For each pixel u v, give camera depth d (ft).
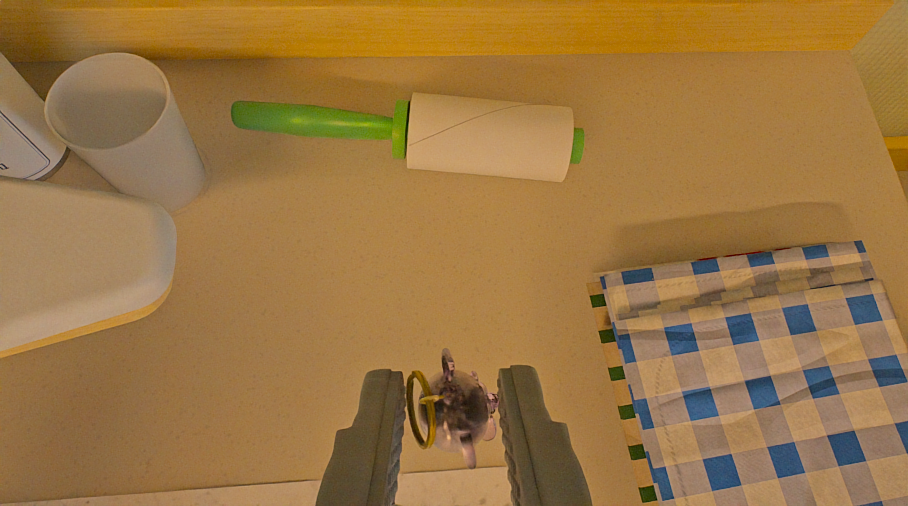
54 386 1.177
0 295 0.848
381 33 1.440
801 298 1.205
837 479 1.089
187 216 1.326
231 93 1.449
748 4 1.444
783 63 1.594
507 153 1.292
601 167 1.441
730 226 1.405
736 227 1.405
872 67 1.804
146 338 1.223
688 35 1.523
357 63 1.505
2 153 1.219
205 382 1.199
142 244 0.889
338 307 1.273
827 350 1.177
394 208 1.366
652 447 1.096
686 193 1.430
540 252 1.349
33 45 1.394
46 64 1.446
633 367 1.146
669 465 1.085
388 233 1.342
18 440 1.138
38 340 0.897
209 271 1.283
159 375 1.198
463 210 1.375
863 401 1.146
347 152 1.411
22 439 1.139
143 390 1.185
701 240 1.386
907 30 1.667
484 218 1.371
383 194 1.377
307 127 1.314
